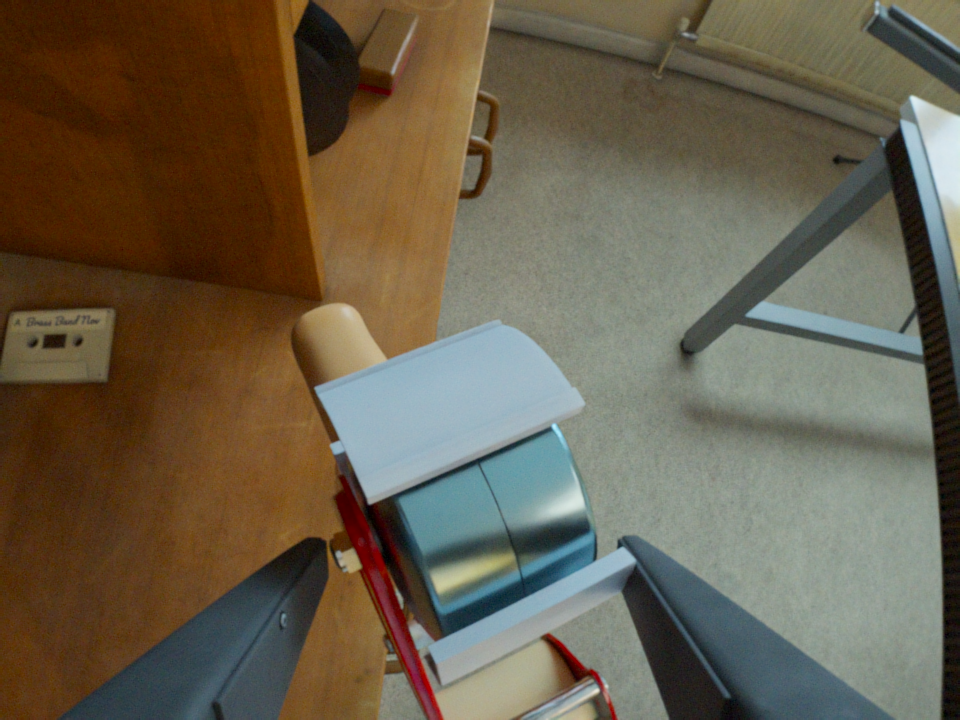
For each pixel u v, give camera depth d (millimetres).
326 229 571
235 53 287
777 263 1050
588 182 1552
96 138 355
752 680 86
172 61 293
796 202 1650
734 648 96
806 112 1791
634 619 137
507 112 1590
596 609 1214
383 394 137
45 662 413
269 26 270
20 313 490
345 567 148
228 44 282
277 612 113
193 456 487
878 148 792
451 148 622
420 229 585
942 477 570
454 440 127
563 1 1589
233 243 466
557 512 135
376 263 567
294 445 503
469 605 132
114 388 493
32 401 477
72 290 514
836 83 1608
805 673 86
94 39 277
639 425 1357
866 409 1465
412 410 132
